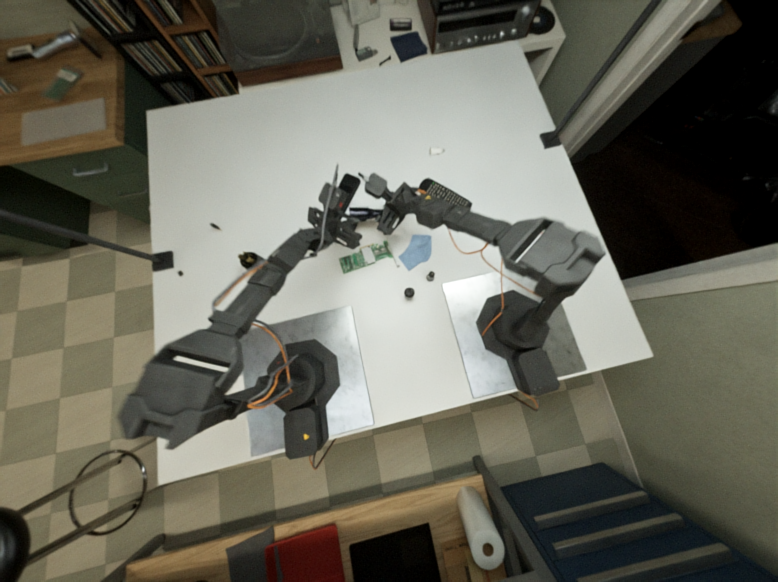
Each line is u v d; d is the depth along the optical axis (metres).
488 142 0.890
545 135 0.881
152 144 0.892
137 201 1.321
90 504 1.399
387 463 1.433
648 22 0.894
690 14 0.820
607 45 1.046
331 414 0.698
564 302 0.771
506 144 0.888
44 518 1.387
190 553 1.183
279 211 0.838
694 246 1.697
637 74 1.005
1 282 1.662
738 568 0.813
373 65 1.076
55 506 1.399
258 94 0.936
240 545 1.186
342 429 0.690
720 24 1.058
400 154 0.881
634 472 1.358
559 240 0.367
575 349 0.732
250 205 0.842
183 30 1.010
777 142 1.591
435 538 1.191
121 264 1.684
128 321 1.606
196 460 0.685
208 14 1.007
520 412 1.487
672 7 0.814
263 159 0.879
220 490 1.409
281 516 1.383
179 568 1.172
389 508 1.216
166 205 0.843
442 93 0.935
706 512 1.049
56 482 1.422
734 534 0.968
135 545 1.360
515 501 1.277
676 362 1.035
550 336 0.740
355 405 0.702
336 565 1.168
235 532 1.368
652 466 1.253
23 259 1.695
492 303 0.751
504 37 1.052
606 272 0.790
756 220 1.645
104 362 1.555
